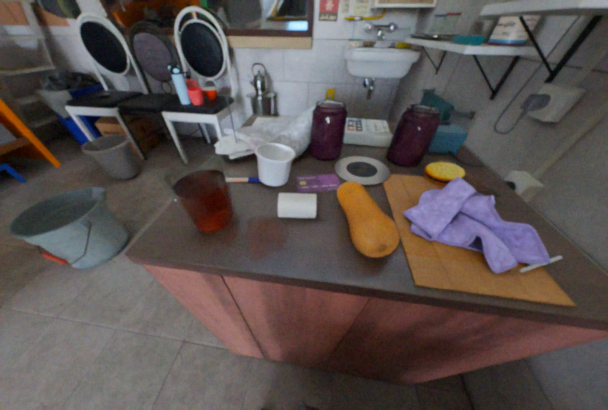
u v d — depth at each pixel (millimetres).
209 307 371
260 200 342
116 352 746
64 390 668
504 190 367
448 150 460
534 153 535
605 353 375
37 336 783
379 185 376
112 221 1024
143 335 788
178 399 654
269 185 374
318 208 328
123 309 860
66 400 650
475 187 354
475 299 219
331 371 669
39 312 848
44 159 1718
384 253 237
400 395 664
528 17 522
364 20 1351
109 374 699
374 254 237
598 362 383
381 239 223
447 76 956
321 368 651
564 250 269
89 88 1716
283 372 706
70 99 1547
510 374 539
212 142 2099
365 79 1599
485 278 234
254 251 264
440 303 227
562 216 461
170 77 1665
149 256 257
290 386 679
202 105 1448
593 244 406
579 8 293
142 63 1609
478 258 254
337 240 279
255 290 284
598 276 241
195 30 1405
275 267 247
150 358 734
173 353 745
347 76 1608
